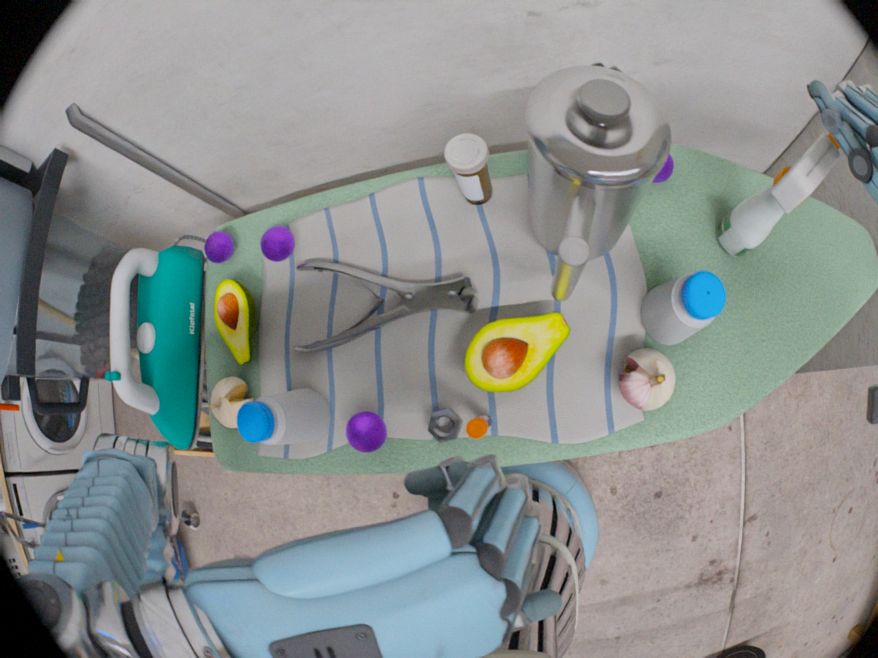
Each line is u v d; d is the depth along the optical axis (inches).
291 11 12.20
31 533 31.39
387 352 17.59
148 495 8.85
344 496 52.73
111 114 13.60
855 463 38.43
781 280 14.72
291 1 11.64
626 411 15.52
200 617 3.87
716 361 15.04
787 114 18.93
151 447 11.73
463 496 6.24
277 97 17.58
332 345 17.39
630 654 42.37
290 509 53.96
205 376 38.04
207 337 19.60
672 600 42.68
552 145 9.54
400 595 4.97
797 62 13.39
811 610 35.58
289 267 19.01
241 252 19.78
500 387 15.33
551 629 17.13
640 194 10.62
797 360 14.16
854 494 37.54
